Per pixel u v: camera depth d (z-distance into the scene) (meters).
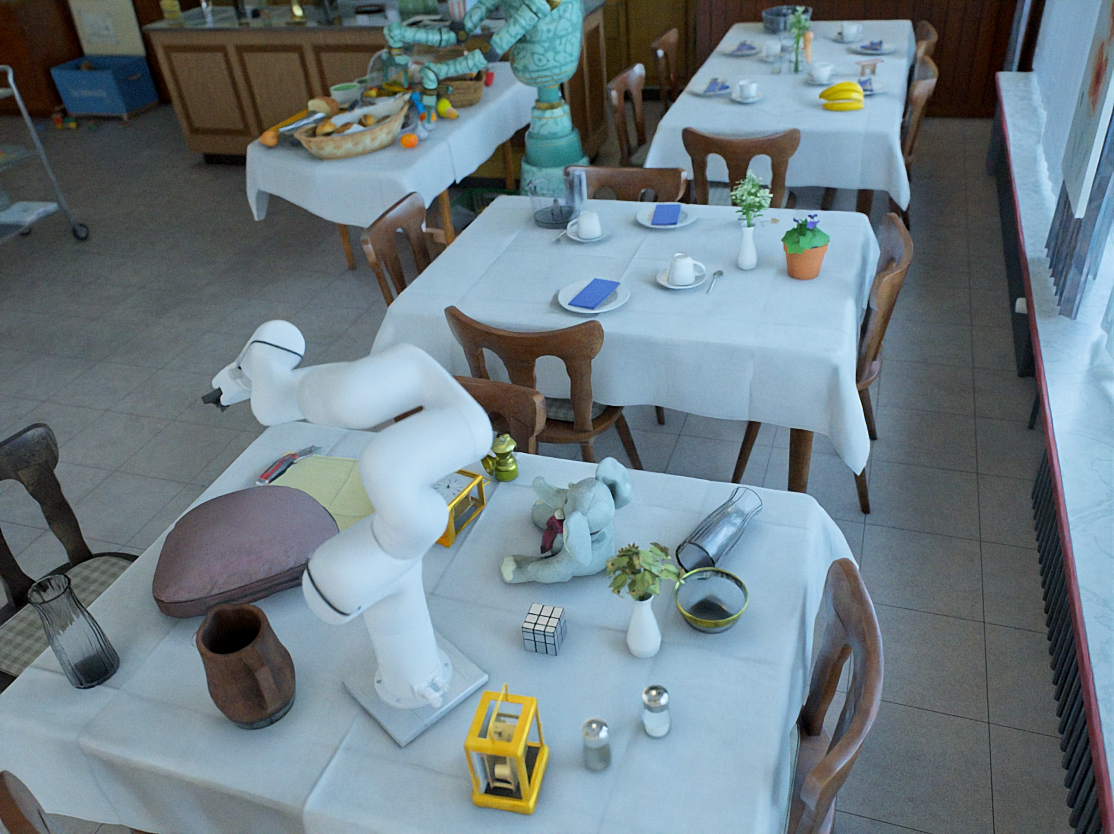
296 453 2.030
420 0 5.328
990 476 2.929
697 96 4.049
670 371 2.395
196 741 1.439
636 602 1.432
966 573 2.596
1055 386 2.283
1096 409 2.192
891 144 3.500
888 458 3.045
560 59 3.792
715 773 1.316
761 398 2.345
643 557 1.387
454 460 1.091
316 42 5.378
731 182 3.526
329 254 4.816
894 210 4.077
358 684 1.484
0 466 2.083
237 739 1.435
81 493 3.262
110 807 1.561
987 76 5.571
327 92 5.555
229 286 4.590
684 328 2.372
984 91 5.624
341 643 1.579
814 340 2.269
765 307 2.429
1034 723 2.187
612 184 3.275
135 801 1.513
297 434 2.118
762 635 1.516
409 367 1.140
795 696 1.600
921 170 5.091
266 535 1.645
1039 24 5.083
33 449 2.115
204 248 5.022
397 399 1.133
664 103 4.721
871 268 2.961
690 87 4.173
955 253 4.228
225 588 1.604
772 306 2.429
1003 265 4.093
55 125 7.361
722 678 1.451
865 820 2.023
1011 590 2.531
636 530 1.752
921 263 4.175
